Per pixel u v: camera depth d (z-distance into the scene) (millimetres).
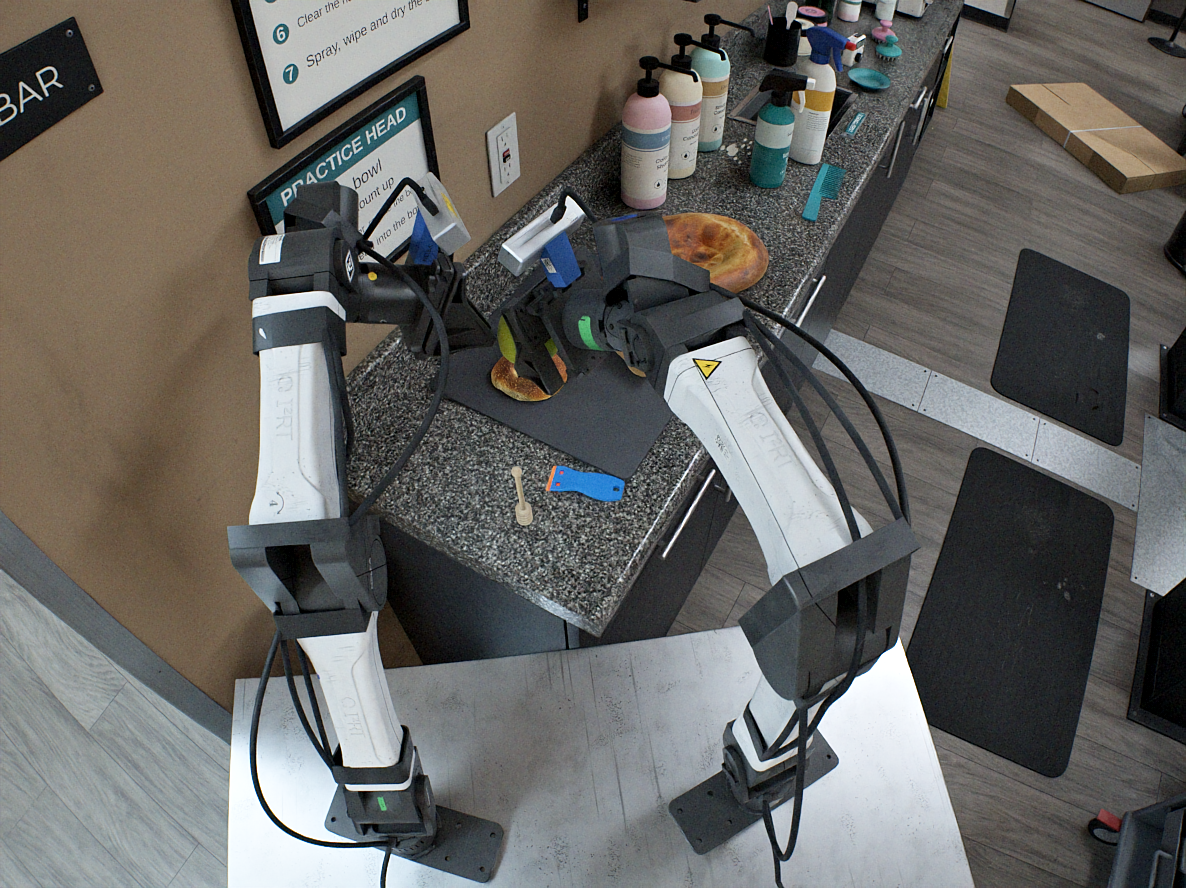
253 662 1022
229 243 706
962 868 741
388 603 1339
